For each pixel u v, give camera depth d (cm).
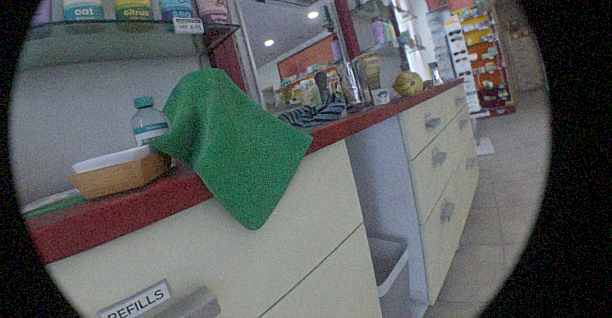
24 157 43.4
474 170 160.0
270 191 33.7
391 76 176.1
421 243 79.7
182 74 71.5
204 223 29.3
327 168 46.6
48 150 47.3
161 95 66.7
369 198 91.0
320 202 44.0
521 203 130.8
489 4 374.2
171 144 32.6
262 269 33.9
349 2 149.1
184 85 38.1
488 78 402.5
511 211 128.4
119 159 26.2
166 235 26.2
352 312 46.5
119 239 22.9
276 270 35.5
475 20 395.3
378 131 82.6
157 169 31.5
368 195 91.1
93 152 53.8
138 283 23.3
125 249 23.1
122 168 25.9
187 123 35.2
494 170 192.7
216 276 29.2
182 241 27.2
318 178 44.5
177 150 33.8
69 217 19.5
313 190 43.2
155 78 66.1
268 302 33.7
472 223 134.1
